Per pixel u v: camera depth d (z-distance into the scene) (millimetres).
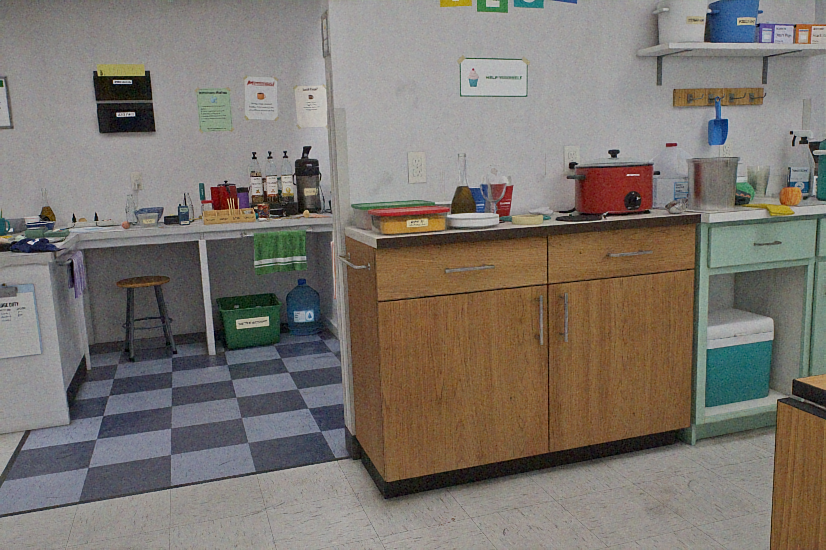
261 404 3411
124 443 3000
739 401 2882
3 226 4040
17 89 4365
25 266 3097
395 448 2329
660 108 2932
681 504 2305
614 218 2490
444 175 2686
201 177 4772
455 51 2628
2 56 4315
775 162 3154
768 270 2976
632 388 2584
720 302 3160
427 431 2355
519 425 2461
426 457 2369
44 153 4462
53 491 2580
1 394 3143
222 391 3628
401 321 2269
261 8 4730
